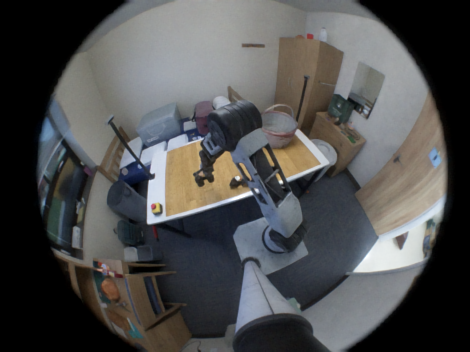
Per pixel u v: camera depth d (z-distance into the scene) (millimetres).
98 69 493
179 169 970
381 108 771
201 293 923
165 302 762
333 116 1493
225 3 591
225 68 1537
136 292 381
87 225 512
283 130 1202
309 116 1733
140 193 1686
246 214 1504
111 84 846
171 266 1090
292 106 1866
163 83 1345
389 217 834
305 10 654
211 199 812
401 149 590
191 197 822
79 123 508
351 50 688
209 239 1326
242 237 545
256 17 877
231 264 1153
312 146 1083
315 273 991
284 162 974
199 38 1007
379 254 843
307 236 1282
